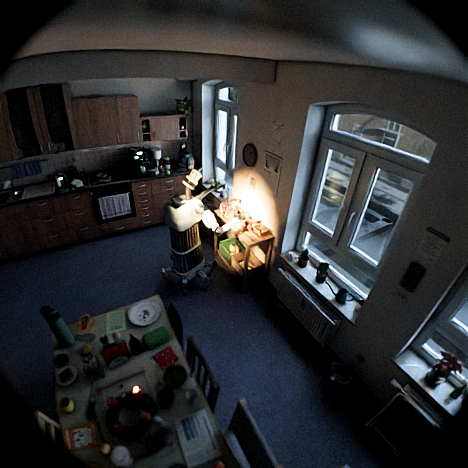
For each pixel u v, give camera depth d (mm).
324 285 2588
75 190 3382
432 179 1410
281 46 1134
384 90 1520
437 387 1667
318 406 2132
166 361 1699
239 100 2980
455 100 1181
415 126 1606
